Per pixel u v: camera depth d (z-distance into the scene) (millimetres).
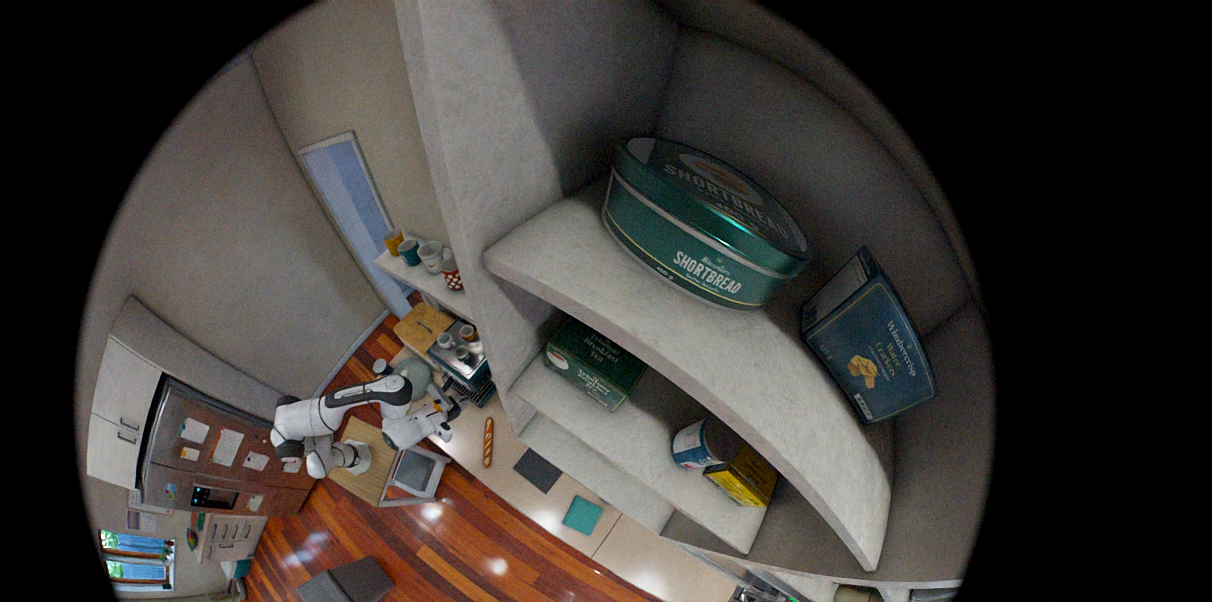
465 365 1041
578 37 50
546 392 441
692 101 144
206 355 853
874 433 132
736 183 128
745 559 343
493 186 135
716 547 448
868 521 102
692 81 114
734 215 102
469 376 1026
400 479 1809
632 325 155
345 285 1868
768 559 289
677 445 383
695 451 334
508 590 1783
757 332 159
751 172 185
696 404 438
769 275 118
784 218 118
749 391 143
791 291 183
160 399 389
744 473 328
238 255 803
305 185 931
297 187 888
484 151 106
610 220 177
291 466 1557
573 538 1125
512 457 1243
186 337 651
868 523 101
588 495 1189
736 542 356
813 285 195
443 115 70
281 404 573
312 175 816
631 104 146
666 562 1075
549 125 119
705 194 108
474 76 57
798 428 135
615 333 163
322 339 1970
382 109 346
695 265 140
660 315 159
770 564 277
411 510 1967
